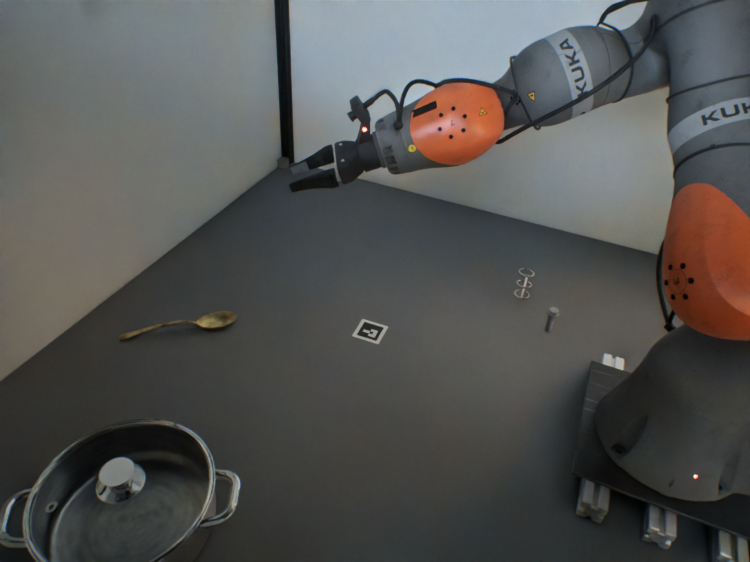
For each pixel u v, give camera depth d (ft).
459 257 4.902
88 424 3.349
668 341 2.977
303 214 5.308
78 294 3.958
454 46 4.806
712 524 2.909
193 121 4.560
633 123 4.589
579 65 2.825
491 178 5.335
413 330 4.143
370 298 4.401
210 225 5.074
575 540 2.957
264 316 4.171
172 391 3.576
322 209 5.398
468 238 5.145
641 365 3.118
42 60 3.217
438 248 4.992
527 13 4.451
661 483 3.006
